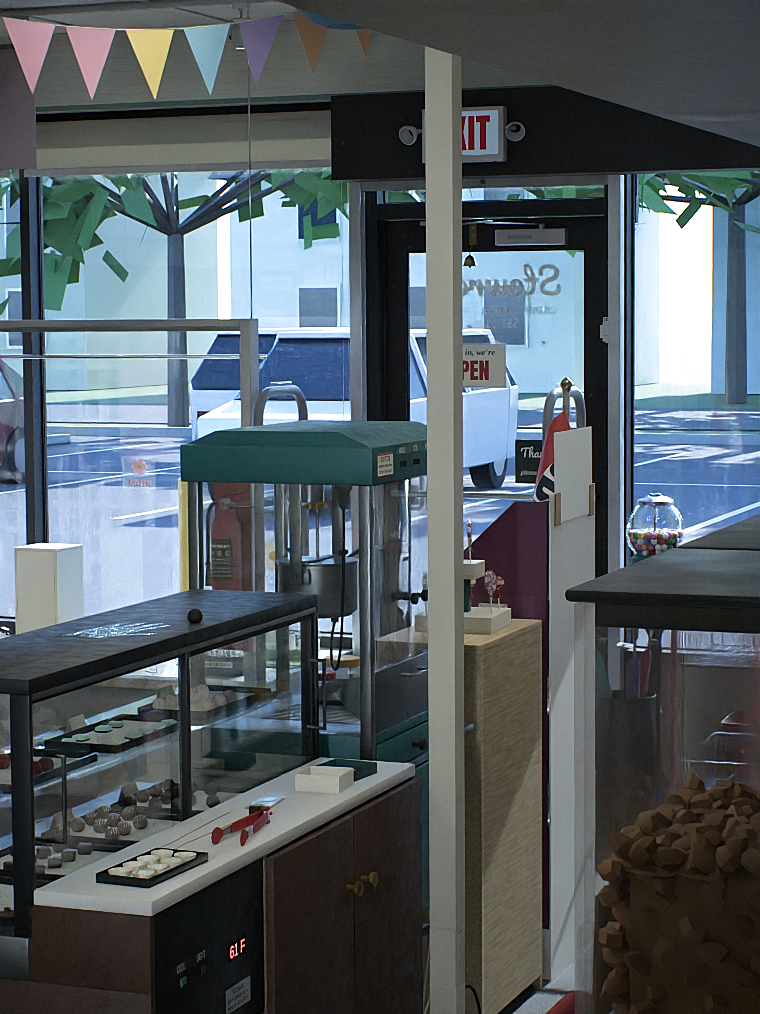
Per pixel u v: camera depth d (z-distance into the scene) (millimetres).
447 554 4684
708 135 8291
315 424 5172
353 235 8994
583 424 8145
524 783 5935
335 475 4832
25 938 3731
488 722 5654
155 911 3653
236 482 4920
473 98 8598
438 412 4667
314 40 7341
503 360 8955
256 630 4506
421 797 4738
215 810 4303
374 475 4811
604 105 8420
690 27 505
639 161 8390
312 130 9051
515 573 6135
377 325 9074
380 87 8887
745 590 842
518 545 6126
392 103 8715
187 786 4251
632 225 8746
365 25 497
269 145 9121
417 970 4739
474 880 5641
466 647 5601
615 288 8632
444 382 4658
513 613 6145
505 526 6135
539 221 8870
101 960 3681
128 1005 3670
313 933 4222
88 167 9412
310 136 9056
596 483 8869
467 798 5631
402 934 4653
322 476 4843
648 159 8377
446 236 4632
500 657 5730
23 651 3999
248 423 8209
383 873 4546
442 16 483
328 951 4291
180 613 4492
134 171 9337
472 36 518
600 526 8877
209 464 4935
